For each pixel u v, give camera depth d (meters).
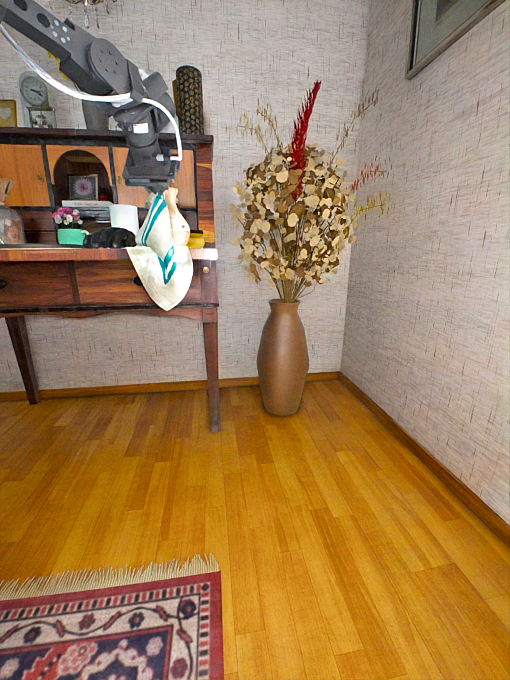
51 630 0.603
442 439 1.041
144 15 1.224
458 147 0.914
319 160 1.508
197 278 1.115
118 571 0.733
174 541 0.816
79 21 1.193
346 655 0.574
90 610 0.642
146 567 0.745
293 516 0.899
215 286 1.135
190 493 0.985
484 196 0.836
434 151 1.014
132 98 0.472
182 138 1.128
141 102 0.485
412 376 1.192
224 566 0.750
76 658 0.559
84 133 1.070
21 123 1.261
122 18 1.215
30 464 1.108
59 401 1.589
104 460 1.138
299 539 0.824
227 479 1.048
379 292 1.403
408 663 0.559
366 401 1.539
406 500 0.954
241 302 1.653
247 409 1.522
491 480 0.852
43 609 0.640
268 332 1.357
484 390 0.868
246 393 1.695
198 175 1.138
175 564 0.752
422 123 1.061
